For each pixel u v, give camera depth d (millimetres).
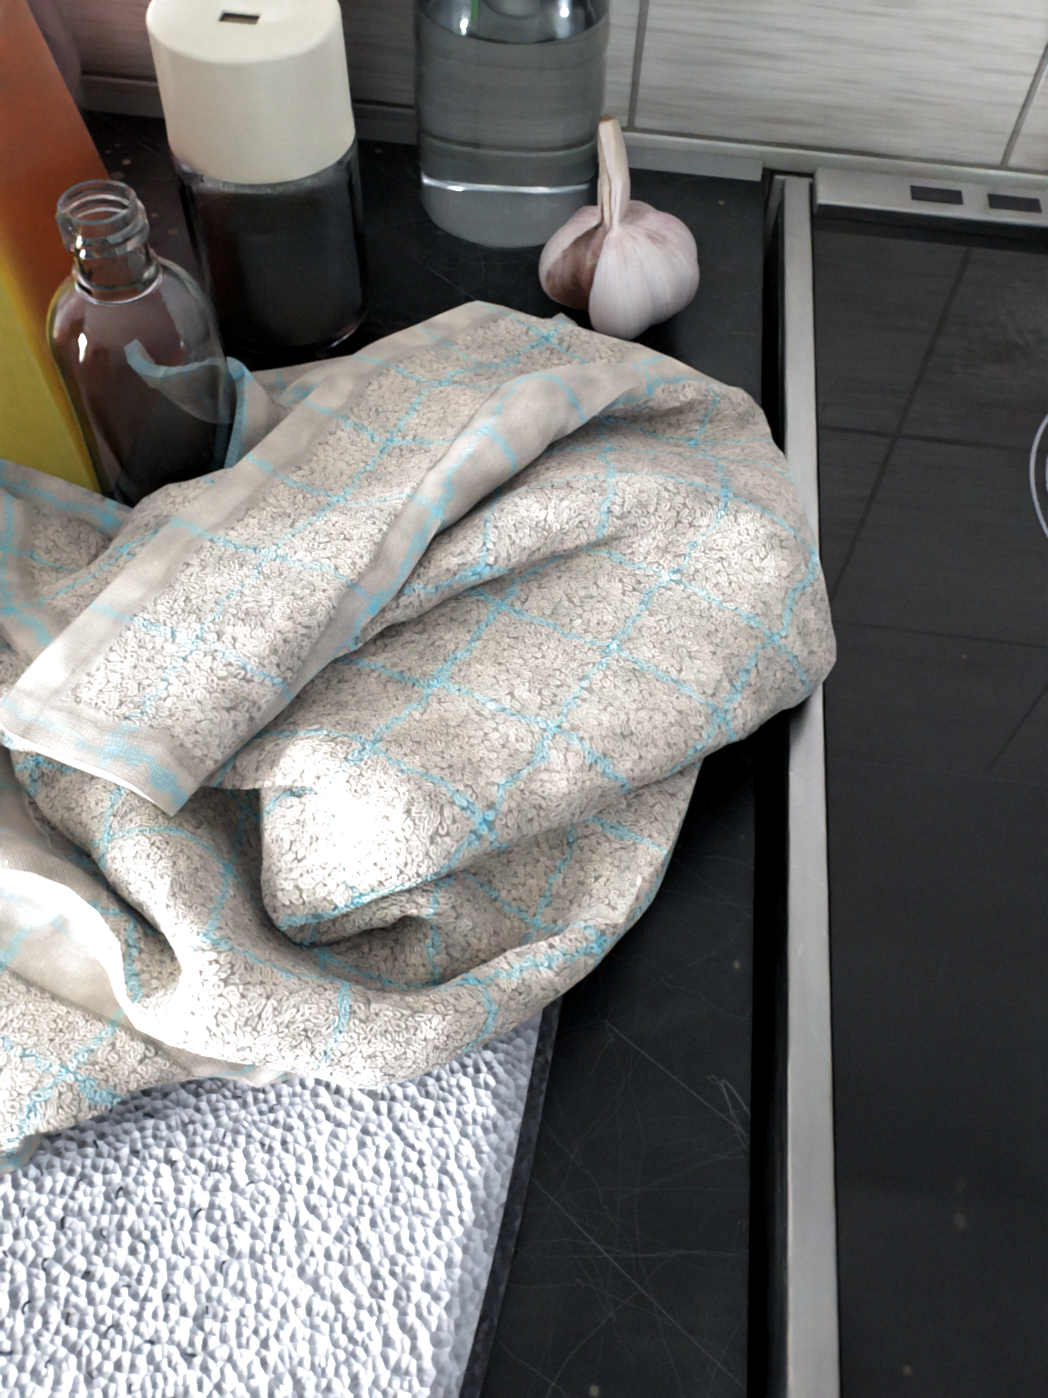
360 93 494
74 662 248
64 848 267
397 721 259
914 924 290
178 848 245
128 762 234
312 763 245
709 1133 274
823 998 277
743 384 423
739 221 479
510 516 282
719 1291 255
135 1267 236
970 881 297
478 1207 242
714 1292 255
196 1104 254
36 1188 244
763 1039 297
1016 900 295
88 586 270
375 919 248
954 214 451
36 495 312
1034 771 317
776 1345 244
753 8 448
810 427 388
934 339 418
